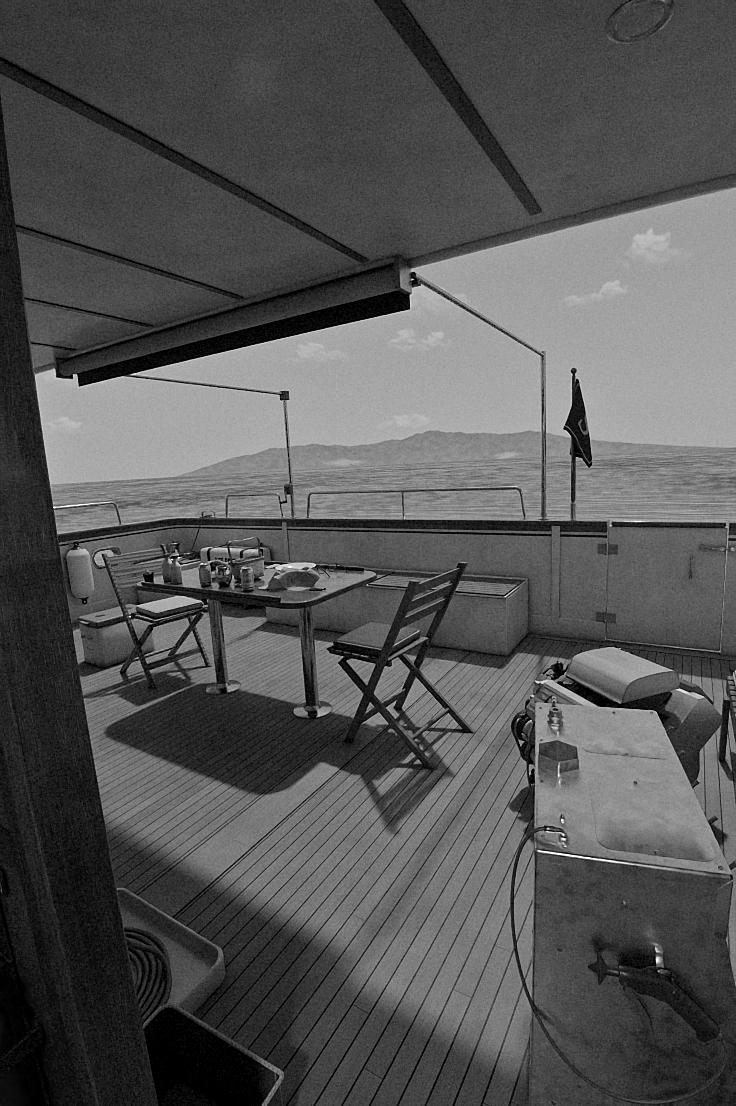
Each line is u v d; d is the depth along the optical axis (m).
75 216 1.468
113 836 1.979
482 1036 1.205
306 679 2.901
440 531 4.313
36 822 0.519
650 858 0.656
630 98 1.090
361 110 1.098
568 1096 0.740
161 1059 1.145
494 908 1.569
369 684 2.431
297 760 2.454
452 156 1.289
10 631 0.493
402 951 1.443
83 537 5.092
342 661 2.548
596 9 0.856
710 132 1.217
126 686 3.435
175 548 5.705
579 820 0.736
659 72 1.012
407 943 1.468
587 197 1.527
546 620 3.974
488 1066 1.140
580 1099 0.735
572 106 1.112
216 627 3.238
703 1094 0.677
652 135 1.226
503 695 3.014
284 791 2.216
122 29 0.847
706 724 1.877
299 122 1.126
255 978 1.383
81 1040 0.566
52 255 1.712
